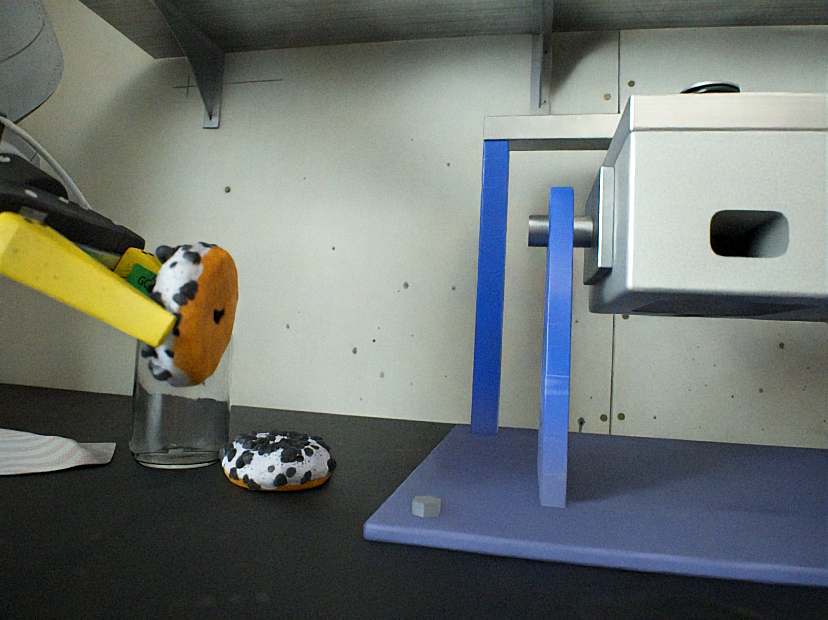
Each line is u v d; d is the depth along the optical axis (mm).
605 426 742
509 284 780
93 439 522
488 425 621
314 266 840
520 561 282
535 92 783
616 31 774
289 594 232
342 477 438
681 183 309
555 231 385
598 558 276
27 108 383
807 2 669
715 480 441
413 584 249
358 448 560
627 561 273
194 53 830
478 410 624
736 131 306
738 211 306
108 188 926
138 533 289
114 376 898
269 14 775
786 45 727
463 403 782
